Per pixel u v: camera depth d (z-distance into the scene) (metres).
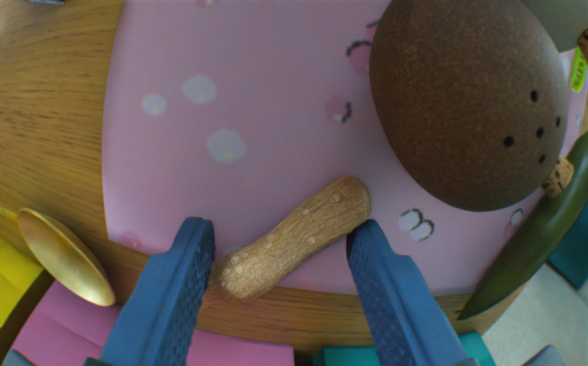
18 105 0.080
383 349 0.056
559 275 0.587
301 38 0.082
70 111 0.086
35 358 0.057
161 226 0.108
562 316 0.334
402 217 0.110
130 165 0.097
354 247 0.093
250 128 0.093
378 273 0.069
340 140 0.095
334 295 0.128
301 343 0.148
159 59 0.082
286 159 0.098
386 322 0.057
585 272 0.427
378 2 0.076
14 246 0.118
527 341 0.283
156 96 0.087
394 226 0.112
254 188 0.102
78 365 0.074
